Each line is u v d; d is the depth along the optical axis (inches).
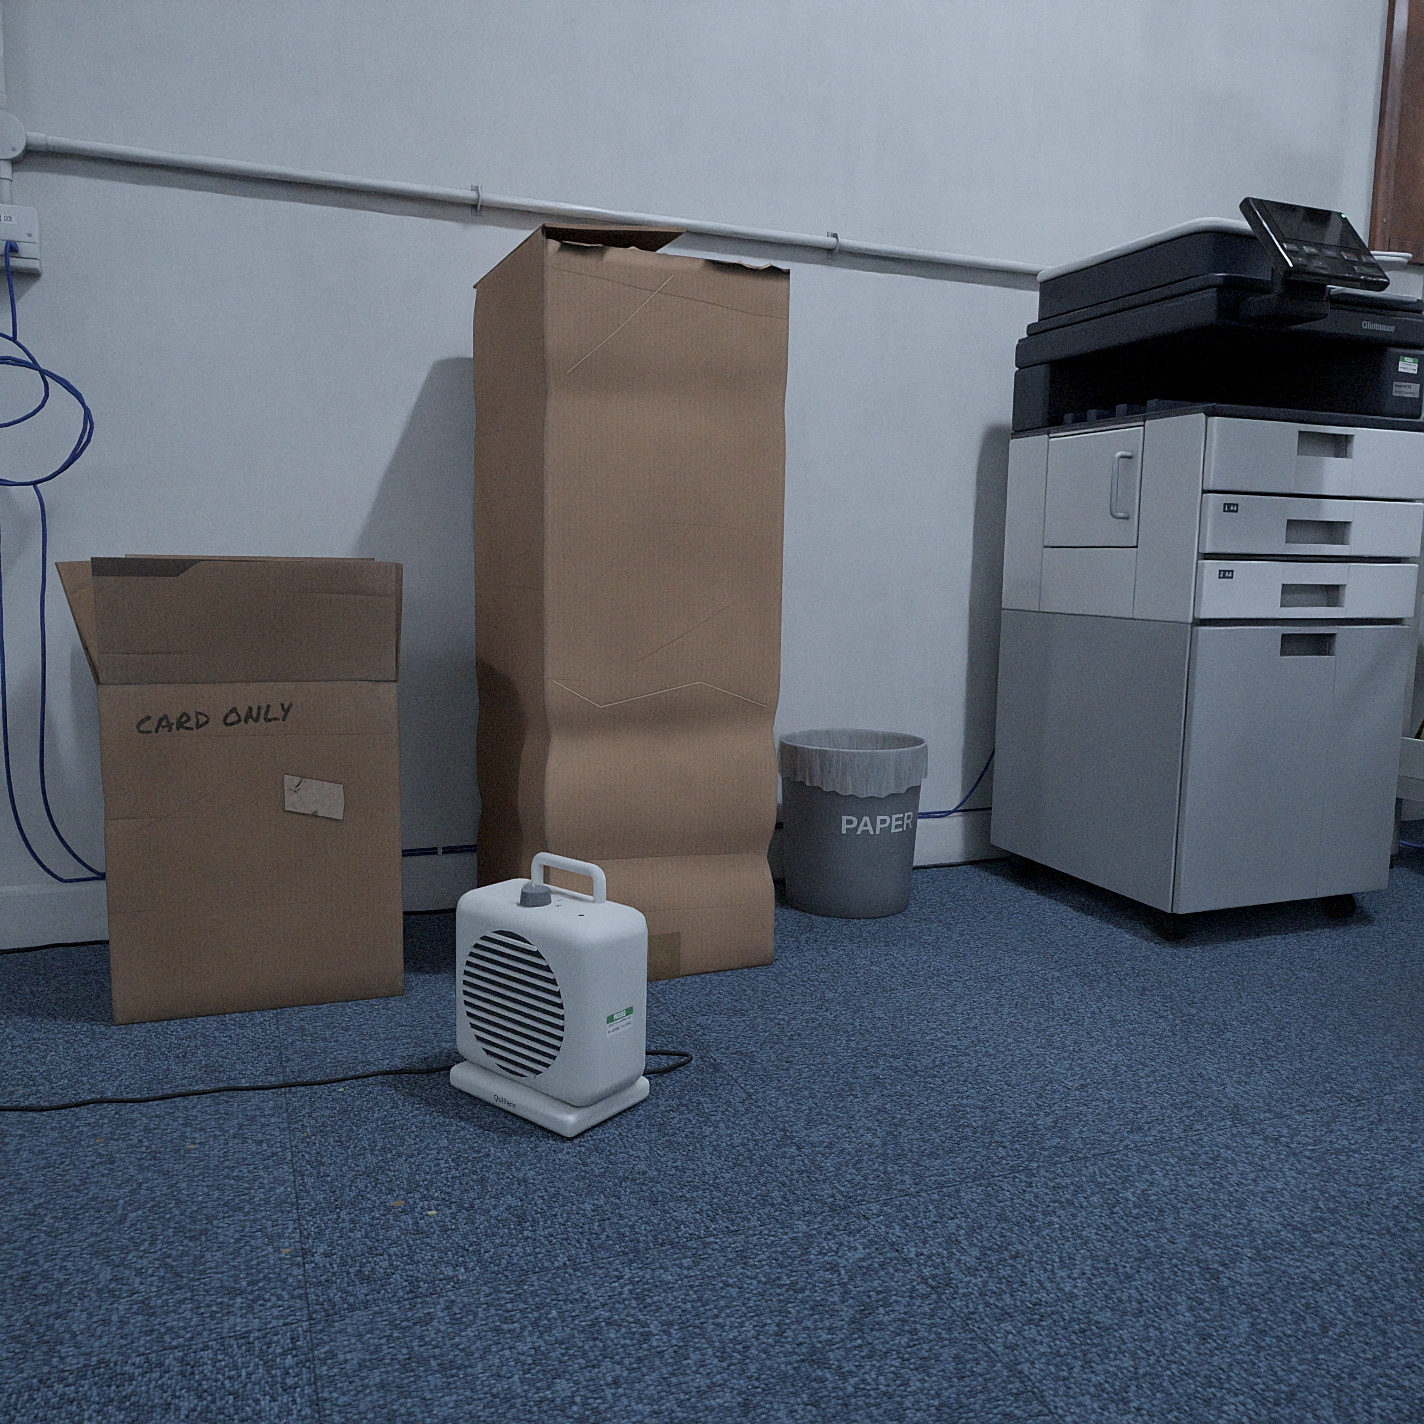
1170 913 78.01
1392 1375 36.61
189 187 72.09
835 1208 45.48
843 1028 62.96
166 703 60.40
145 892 61.21
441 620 80.93
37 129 68.86
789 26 84.71
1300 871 79.28
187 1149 49.07
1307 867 79.47
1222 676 74.57
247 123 72.81
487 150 78.19
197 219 72.47
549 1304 39.35
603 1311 39.03
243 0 71.90
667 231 64.23
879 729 94.73
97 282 70.94
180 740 60.83
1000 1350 37.45
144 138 70.90
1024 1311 39.42
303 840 63.57
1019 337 94.95
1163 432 75.58
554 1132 51.07
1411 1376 36.58
